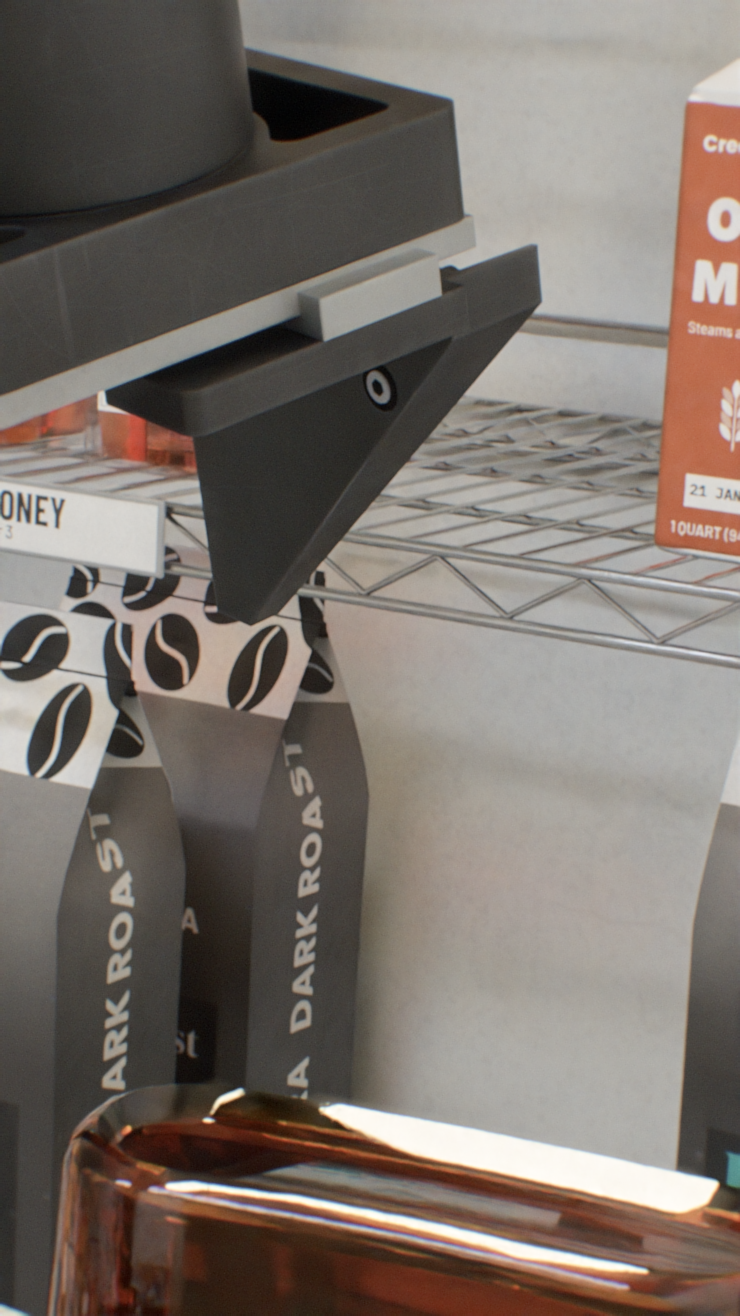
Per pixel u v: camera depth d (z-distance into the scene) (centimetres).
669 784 179.0
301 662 172.7
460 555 130.4
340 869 178.9
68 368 42.8
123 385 45.0
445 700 186.0
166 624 178.2
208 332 44.3
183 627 177.6
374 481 51.6
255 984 173.6
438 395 49.4
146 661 177.6
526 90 176.8
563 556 180.2
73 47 42.1
